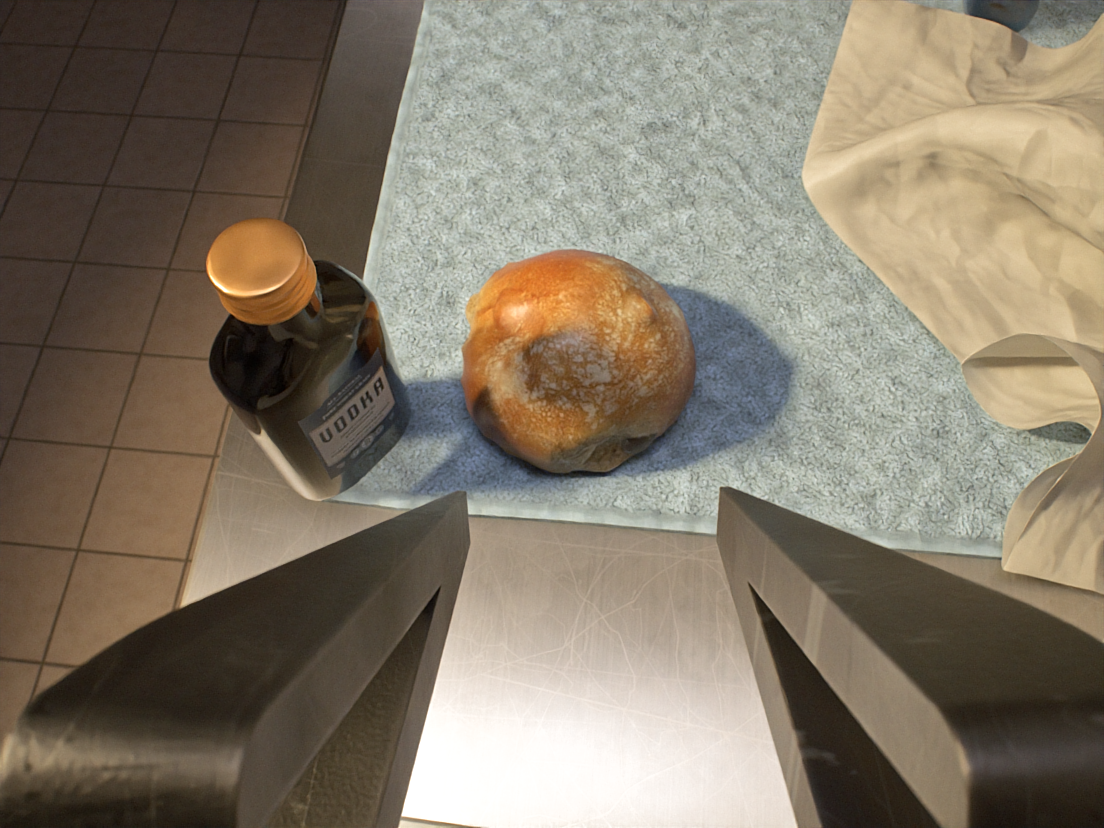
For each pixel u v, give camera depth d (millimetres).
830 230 467
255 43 1633
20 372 1352
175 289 1412
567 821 354
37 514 1257
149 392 1336
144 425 1314
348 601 97
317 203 481
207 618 92
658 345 380
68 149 1532
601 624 387
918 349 438
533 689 376
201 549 401
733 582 137
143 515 1256
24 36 1647
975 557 398
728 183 480
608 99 505
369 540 118
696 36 525
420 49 522
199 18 1661
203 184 1498
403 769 115
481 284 454
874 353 437
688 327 443
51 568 1224
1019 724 69
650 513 403
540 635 385
